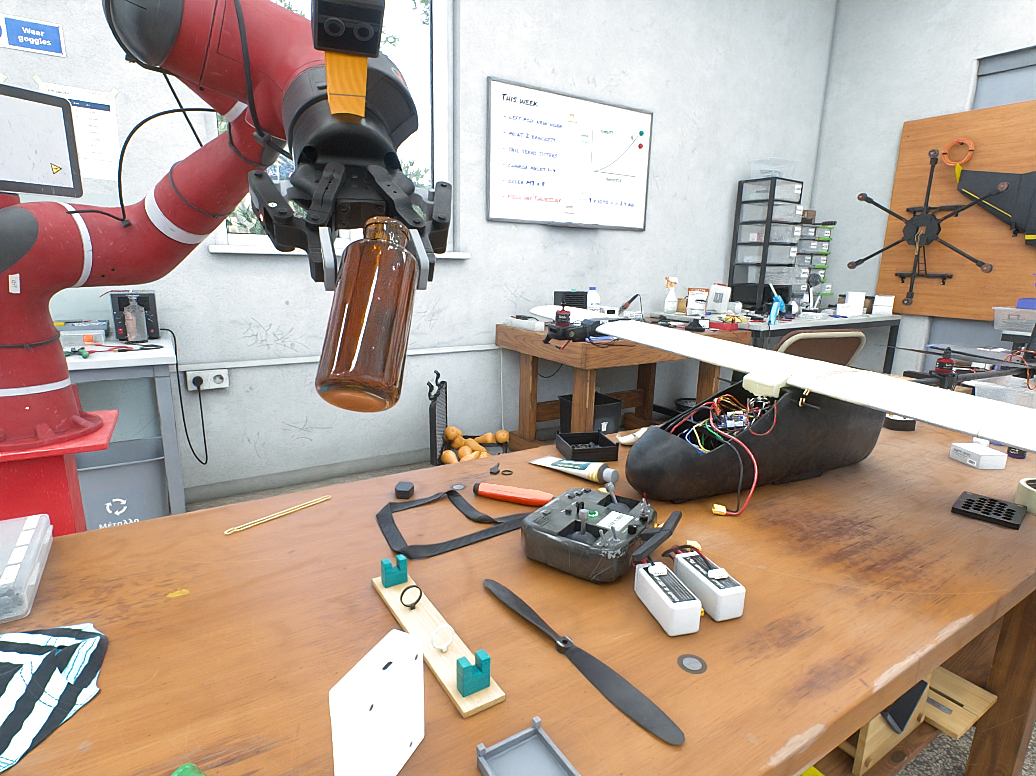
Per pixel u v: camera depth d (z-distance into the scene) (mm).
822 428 874
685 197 3645
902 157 3772
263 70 466
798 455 864
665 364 3863
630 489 856
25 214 845
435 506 781
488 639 510
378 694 342
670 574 563
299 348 2558
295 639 504
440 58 2683
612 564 587
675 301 3533
